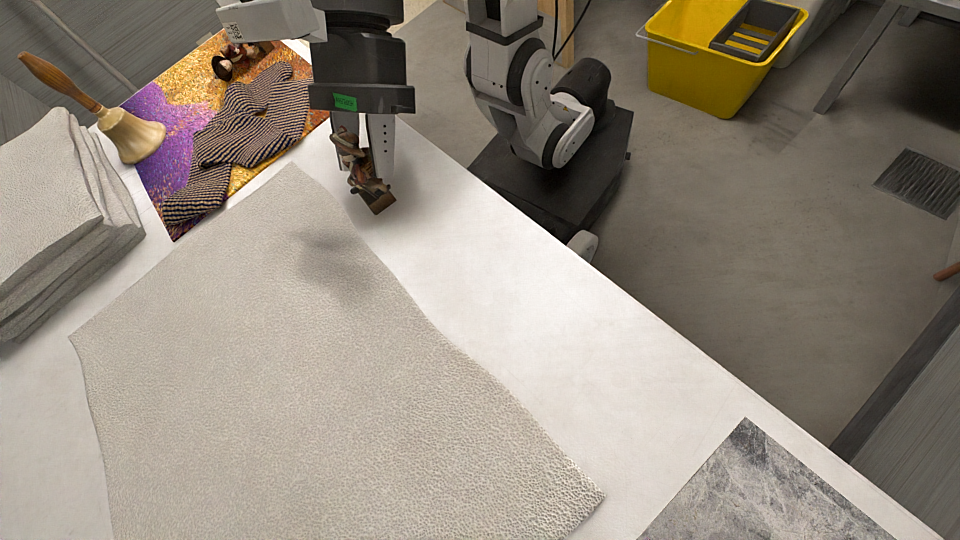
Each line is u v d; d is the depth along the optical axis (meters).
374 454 0.333
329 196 0.468
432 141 1.738
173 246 0.501
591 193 1.251
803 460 0.270
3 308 0.456
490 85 0.903
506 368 0.342
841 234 1.194
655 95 1.573
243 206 0.495
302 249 0.445
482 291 0.378
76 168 0.502
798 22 1.232
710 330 1.164
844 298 1.120
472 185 0.434
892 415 0.892
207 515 0.342
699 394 0.301
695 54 1.296
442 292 0.387
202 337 0.425
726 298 1.192
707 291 1.213
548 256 0.378
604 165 1.284
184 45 1.545
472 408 0.330
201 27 1.545
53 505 0.384
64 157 0.513
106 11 1.345
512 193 1.307
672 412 0.300
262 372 0.390
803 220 1.238
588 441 0.305
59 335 0.481
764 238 1.241
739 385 0.298
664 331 0.326
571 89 1.207
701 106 1.473
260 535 0.325
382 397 0.352
